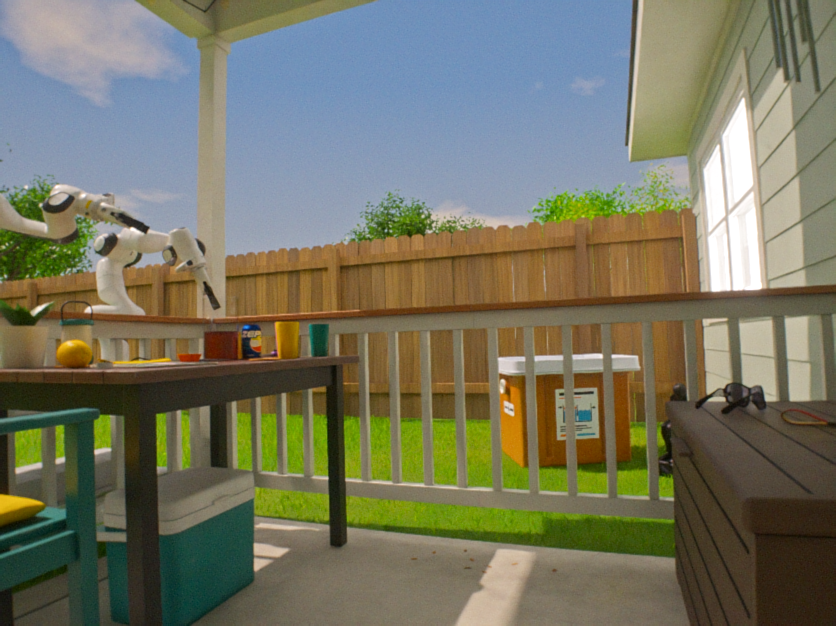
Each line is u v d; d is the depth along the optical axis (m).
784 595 0.636
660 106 3.791
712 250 3.739
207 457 2.320
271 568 1.761
